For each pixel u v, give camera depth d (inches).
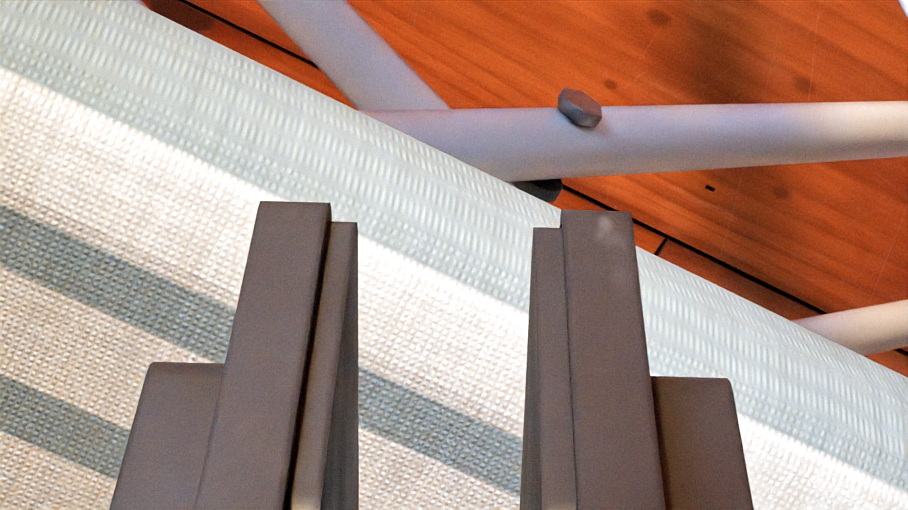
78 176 9.12
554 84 46.11
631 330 5.20
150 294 9.40
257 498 4.56
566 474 4.75
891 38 45.42
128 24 9.49
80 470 9.92
